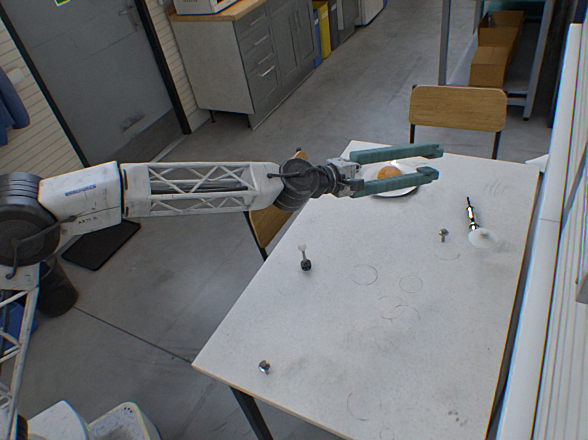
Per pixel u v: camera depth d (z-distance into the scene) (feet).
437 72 12.219
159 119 11.039
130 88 10.052
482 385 3.119
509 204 4.443
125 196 2.408
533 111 9.970
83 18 8.655
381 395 3.195
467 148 9.322
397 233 4.405
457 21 14.875
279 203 3.010
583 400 1.225
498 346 3.320
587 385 1.223
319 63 13.924
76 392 6.428
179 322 7.105
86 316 7.539
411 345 3.456
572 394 1.376
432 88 6.206
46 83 8.289
